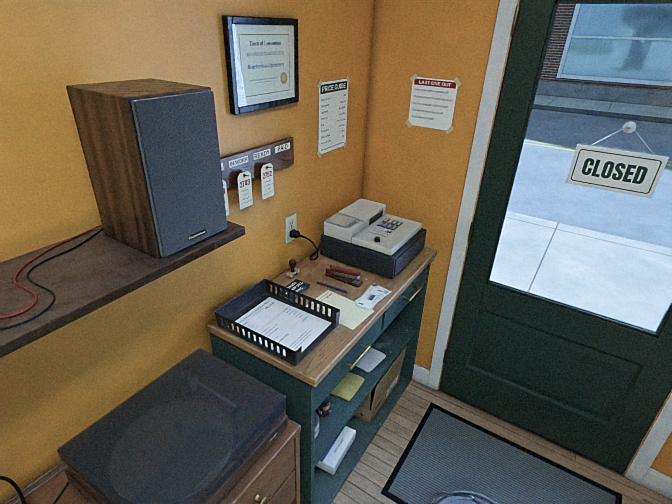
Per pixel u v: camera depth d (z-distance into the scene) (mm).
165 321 1298
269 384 1398
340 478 1839
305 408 1338
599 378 1890
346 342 1388
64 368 1062
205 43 1138
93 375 1138
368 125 2016
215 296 1457
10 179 849
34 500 1032
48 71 852
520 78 1599
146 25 991
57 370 1048
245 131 1355
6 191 849
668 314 1646
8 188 850
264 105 1366
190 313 1378
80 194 972
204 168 894
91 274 819
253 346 1357
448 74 1732
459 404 2346
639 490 1951
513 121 1668
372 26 1815
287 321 1466
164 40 1038
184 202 875
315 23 1495
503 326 2047
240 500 1061
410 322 2206
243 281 1563
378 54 1857
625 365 1810
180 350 1388
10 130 826
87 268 838
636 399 1836
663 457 1872
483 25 1597
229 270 1480
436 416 2262
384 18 1784
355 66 1791
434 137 1865
